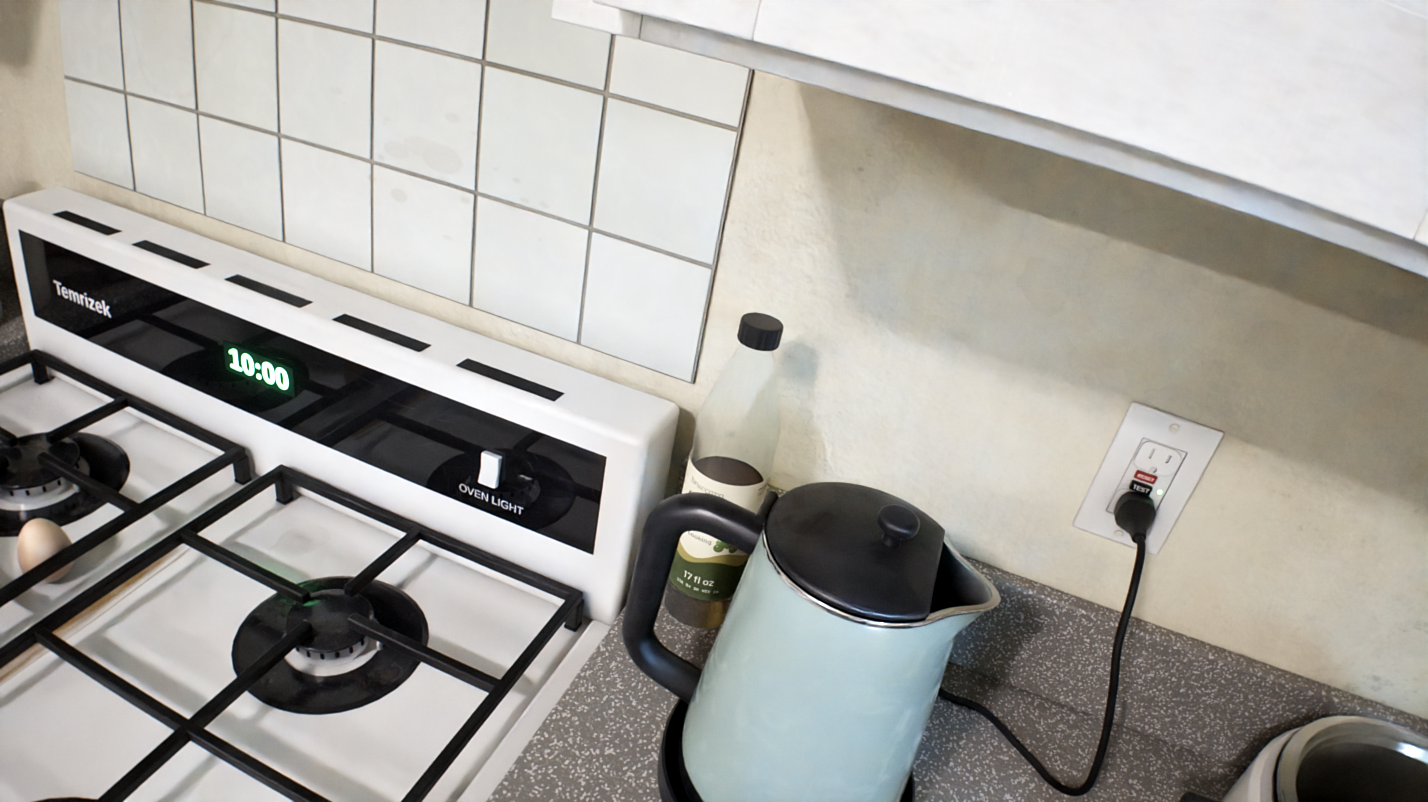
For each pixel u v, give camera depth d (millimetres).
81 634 579
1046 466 626
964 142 546
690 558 643
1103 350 576
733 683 476
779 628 441
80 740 508
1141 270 545
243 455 756
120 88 745
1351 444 547
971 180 555
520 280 695
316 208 730
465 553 705
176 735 493
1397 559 569
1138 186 523
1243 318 537
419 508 722
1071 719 679
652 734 583
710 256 631
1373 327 511
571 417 627
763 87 571
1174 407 577
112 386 786
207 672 583
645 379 706
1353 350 521
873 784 476
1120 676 661
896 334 619
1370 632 599
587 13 284
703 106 583
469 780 563
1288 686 618
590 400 649
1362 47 203
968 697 678
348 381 682
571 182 640
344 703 589
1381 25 199
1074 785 618
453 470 688
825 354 644
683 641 667
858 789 472
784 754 460
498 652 667
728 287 645
